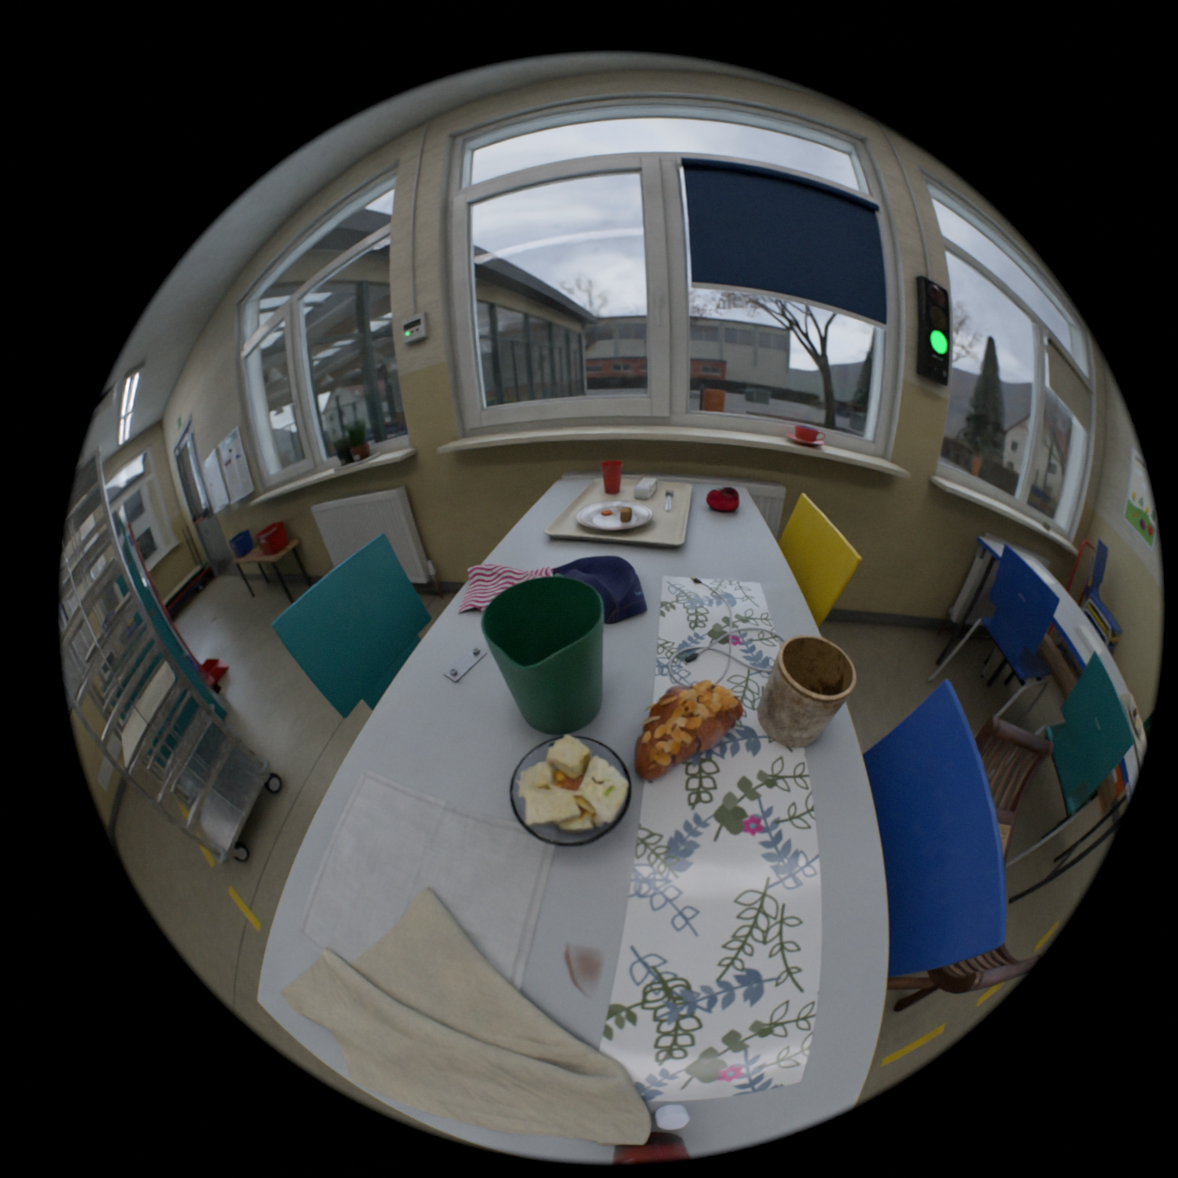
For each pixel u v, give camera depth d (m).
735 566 0.700
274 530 1.711
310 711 1.228
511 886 0.255
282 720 1.155
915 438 0.981
